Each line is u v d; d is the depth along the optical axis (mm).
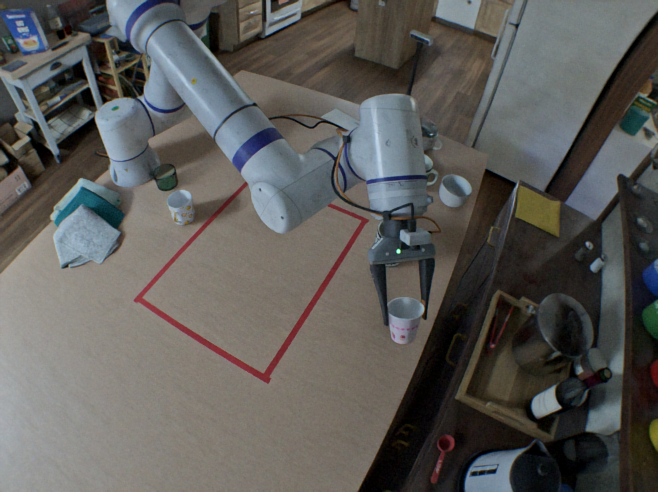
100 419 798
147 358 913
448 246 1195
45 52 2038
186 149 1423
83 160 2618
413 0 3126
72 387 837
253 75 1807
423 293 627
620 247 1083
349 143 626
